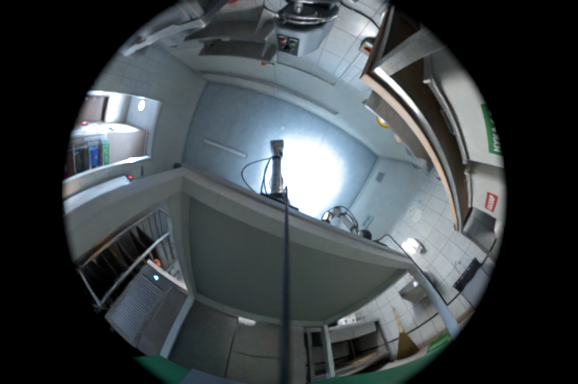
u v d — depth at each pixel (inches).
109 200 2.66
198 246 15.90
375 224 78.35
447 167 8.78
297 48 12.98
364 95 36.50
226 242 15.12
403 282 37.20
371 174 101.67
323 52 23.34
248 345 18.55
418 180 50.70
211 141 94.46
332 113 69.48
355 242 14.02
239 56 27.22
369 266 17.10
